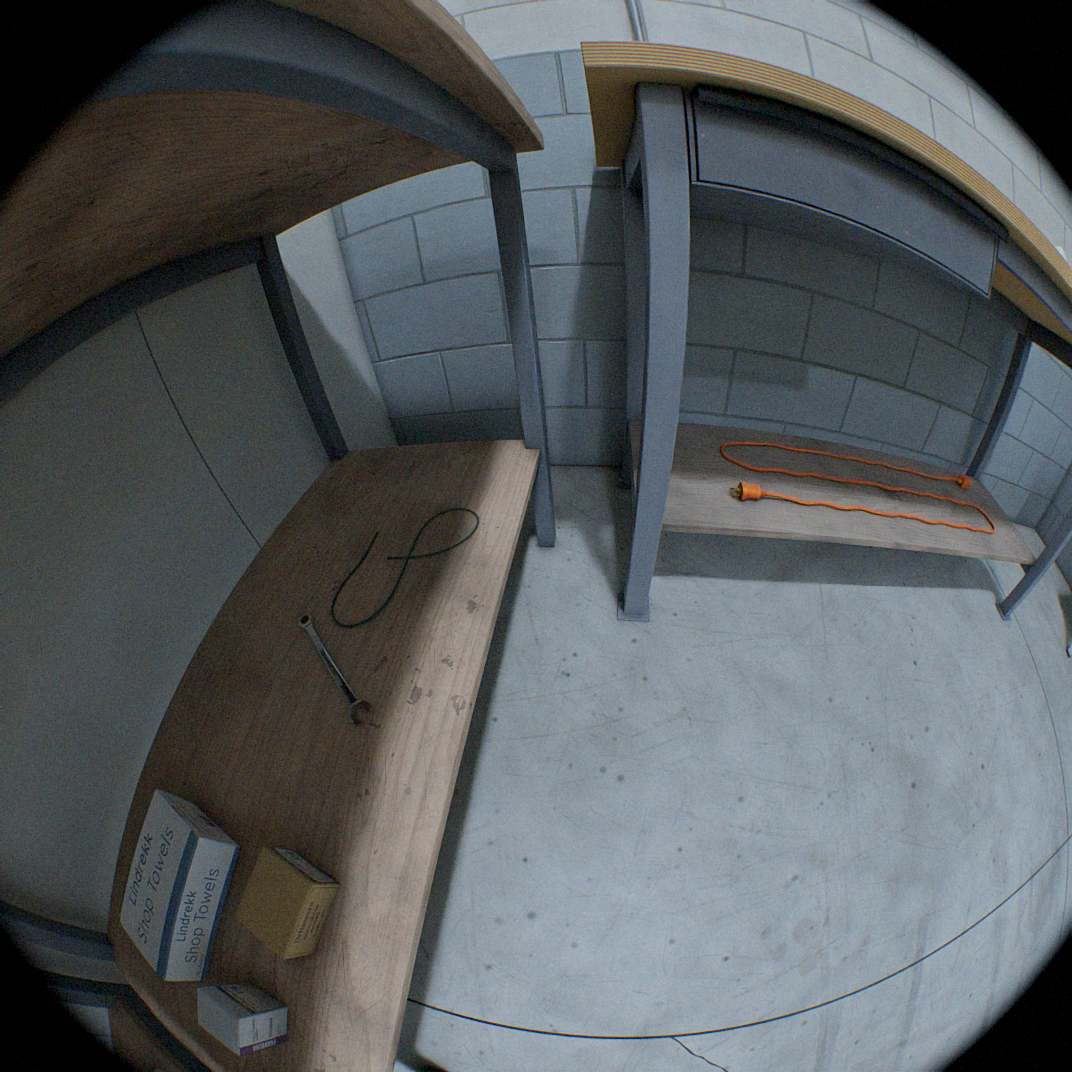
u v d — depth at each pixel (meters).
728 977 0.270
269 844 0.264
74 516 0.242
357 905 0.230
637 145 0.266
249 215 0.270
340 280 0.740
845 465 0.719
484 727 0.633
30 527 0.162
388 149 0.244
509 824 0.510
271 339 0.586
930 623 0.607
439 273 0.758
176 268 0.266
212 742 0.344
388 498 0.661
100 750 0.246
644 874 0.429
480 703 0.666
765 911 0.338
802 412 0.859
